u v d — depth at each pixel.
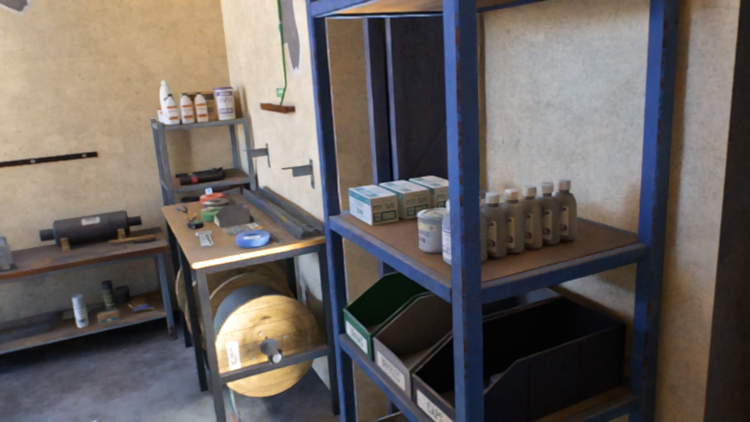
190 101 3.607
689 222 0.992
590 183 1.183
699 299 0.999
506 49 1.354
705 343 1.002
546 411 1.039
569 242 1.050
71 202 3.858
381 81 2.446
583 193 1.205
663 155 0.976
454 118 0.796
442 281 0.904
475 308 0.863
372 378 1.245
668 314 1.061
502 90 1.391
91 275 4.000
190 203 3.546
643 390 1.081
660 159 0.975
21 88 3.612
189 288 3.034
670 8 0.917
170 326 3.799
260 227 2.836
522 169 1.371
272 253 2.570
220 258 2.463
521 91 1.330
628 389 1.109
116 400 3.146
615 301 1.173
